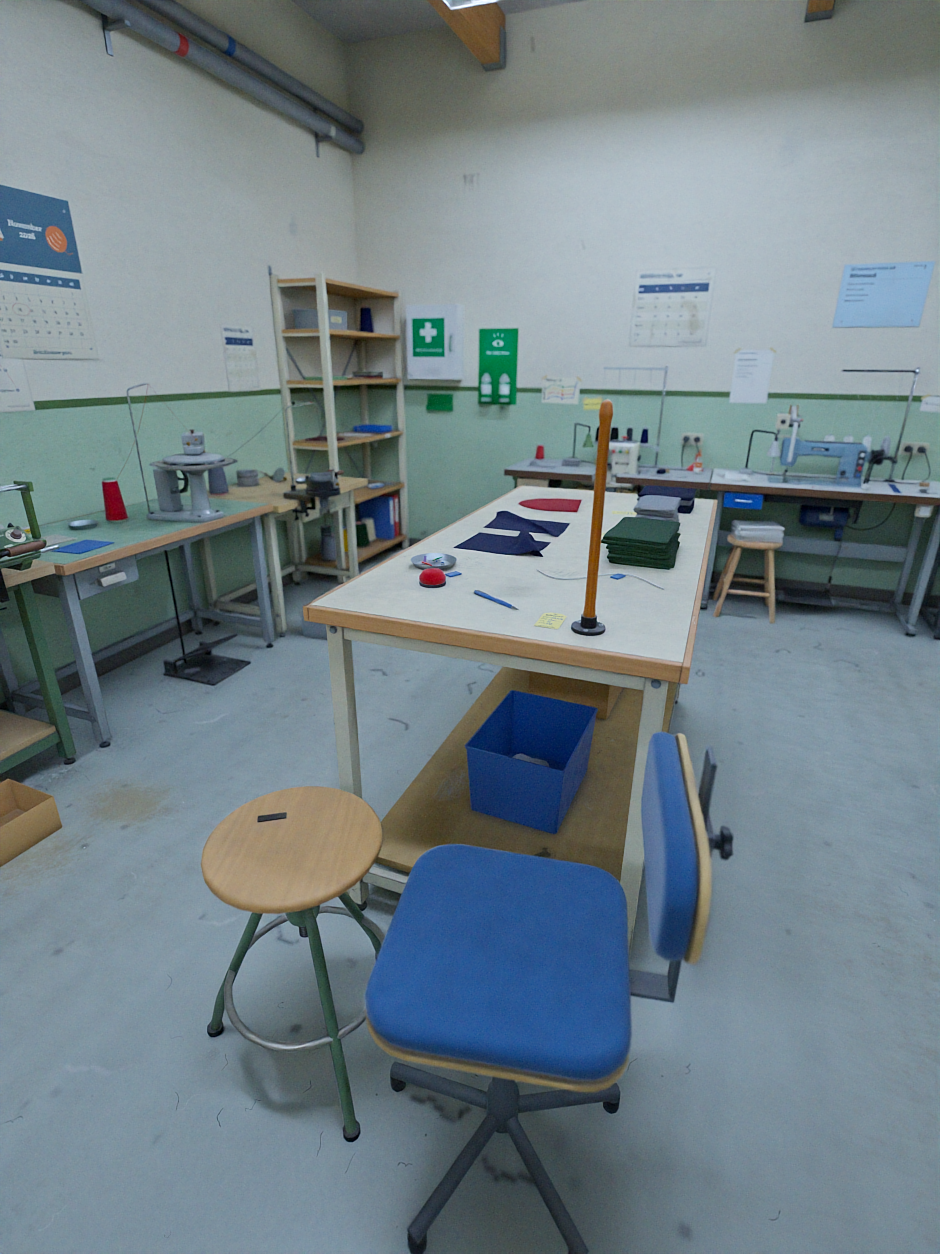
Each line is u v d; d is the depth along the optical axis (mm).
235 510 2910
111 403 2862
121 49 2671
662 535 1688
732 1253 1068
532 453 4488
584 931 1040
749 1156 1199
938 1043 1401
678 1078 1329
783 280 3626
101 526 2613
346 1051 1376
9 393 2451
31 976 1538
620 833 1769
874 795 2208
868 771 2338
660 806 851
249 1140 1218
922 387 3568
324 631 3394
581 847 1717
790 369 3763
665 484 3661
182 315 3153
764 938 1654
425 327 4306
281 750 2438
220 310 3376
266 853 1177
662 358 3986
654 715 1207
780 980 1542
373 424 4849
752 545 3568
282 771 2314
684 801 850
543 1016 905
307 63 3721
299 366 4049
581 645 1198
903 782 2278
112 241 2756
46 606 2715
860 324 3565
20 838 1908
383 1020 902
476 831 1773
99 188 2669
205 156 3145
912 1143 1221
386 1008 914
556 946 1013
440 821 1810
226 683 2942
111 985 1517
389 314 4509
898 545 3879
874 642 3429
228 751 2430
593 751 2142
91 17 2538
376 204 4280
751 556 4204
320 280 3571
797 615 3791
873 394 3660
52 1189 1144
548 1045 866
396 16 3683
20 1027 1420
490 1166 1181
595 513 1174
